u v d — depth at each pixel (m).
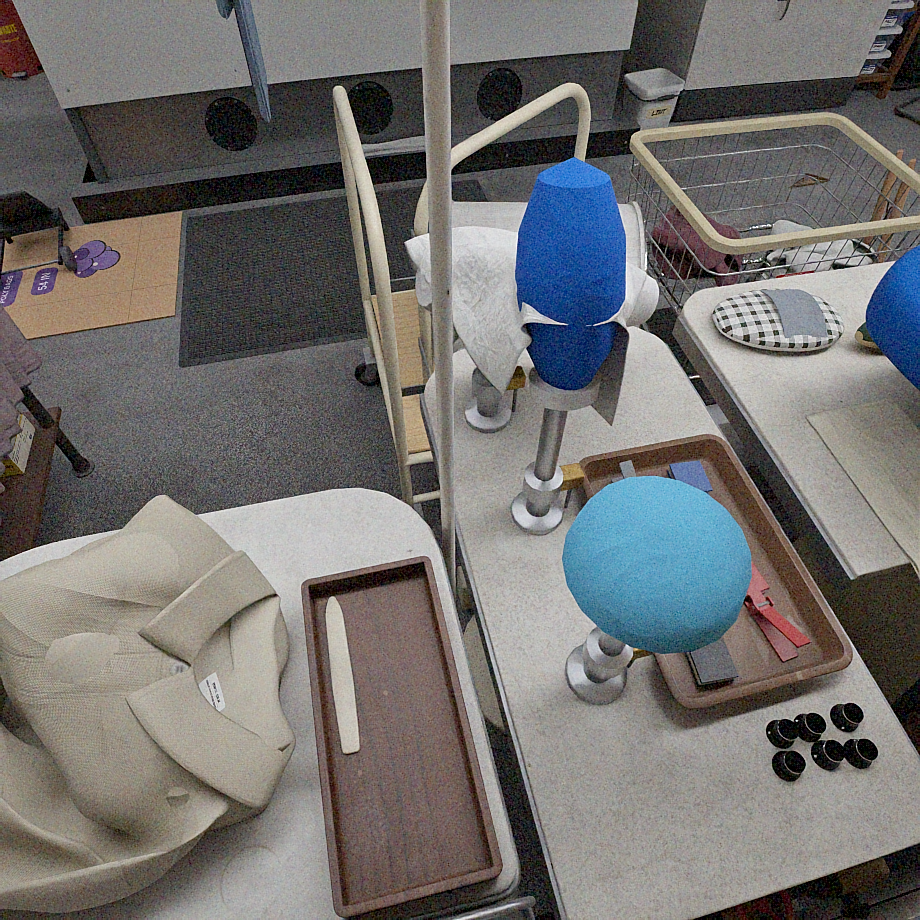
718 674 0.681
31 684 0.416
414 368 1.543
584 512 0.486
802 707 0.678
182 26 2.134
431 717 0.534
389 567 0.594
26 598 0.419
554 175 0.494
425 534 0.650
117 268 2.349
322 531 0.652
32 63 3.429
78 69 2.158
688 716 0.674
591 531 0.468
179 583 0.464
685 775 0.639
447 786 0.501
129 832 0.442
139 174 2.537
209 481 1.767
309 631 0.556
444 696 0.544
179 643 0.459
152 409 1.931
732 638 0.723
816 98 3.106
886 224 1.357
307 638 0.552
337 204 2.605
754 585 0.745
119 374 2.022
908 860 0.732
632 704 0.682
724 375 0.957
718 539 0.447
